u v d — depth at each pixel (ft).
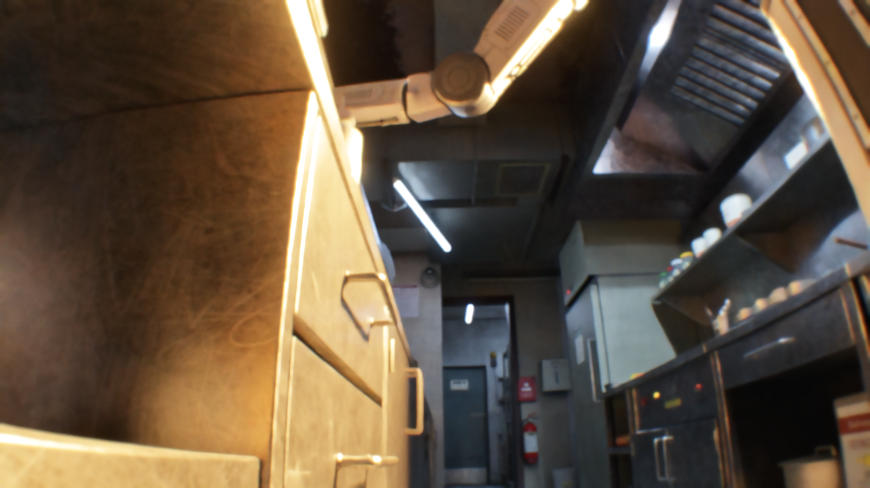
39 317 1.105
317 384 1.368
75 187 1.274
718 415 5.042
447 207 12.108
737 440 4.705
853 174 1.049
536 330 17.074
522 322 17.217
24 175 1.312
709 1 6.154
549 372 16.035
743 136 7.718
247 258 1.152
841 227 5.556
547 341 16.892
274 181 1.240
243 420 0.993
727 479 4.702
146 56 1.192
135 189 1.256
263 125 1.321
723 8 6.133
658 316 10.189
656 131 9.038
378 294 2.788
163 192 1.245
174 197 1.236
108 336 1.079
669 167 9.294
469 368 27.070
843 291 3.095
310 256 1.347
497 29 2.462
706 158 8.834
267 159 1.271
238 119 1.336
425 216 11.490
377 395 2.645
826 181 5.453
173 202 1.230
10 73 1.160
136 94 1.330
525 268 18.057
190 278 1.136
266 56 1.240
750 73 6.757
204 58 1.226
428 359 14.159
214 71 1.276
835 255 5.700
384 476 2.737
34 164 1.327
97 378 1.035
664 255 10.778
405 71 10.236
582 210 11.016
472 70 2.484
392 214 12.835
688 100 7.969
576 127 9.369
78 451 0.427
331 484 1.459
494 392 26.208
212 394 1.017
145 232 1.196
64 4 0.980
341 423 1.665
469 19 7.411
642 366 9.759
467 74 2.494
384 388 2.915
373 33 9.205
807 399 4.979
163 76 1.273
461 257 14.970
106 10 1.025
